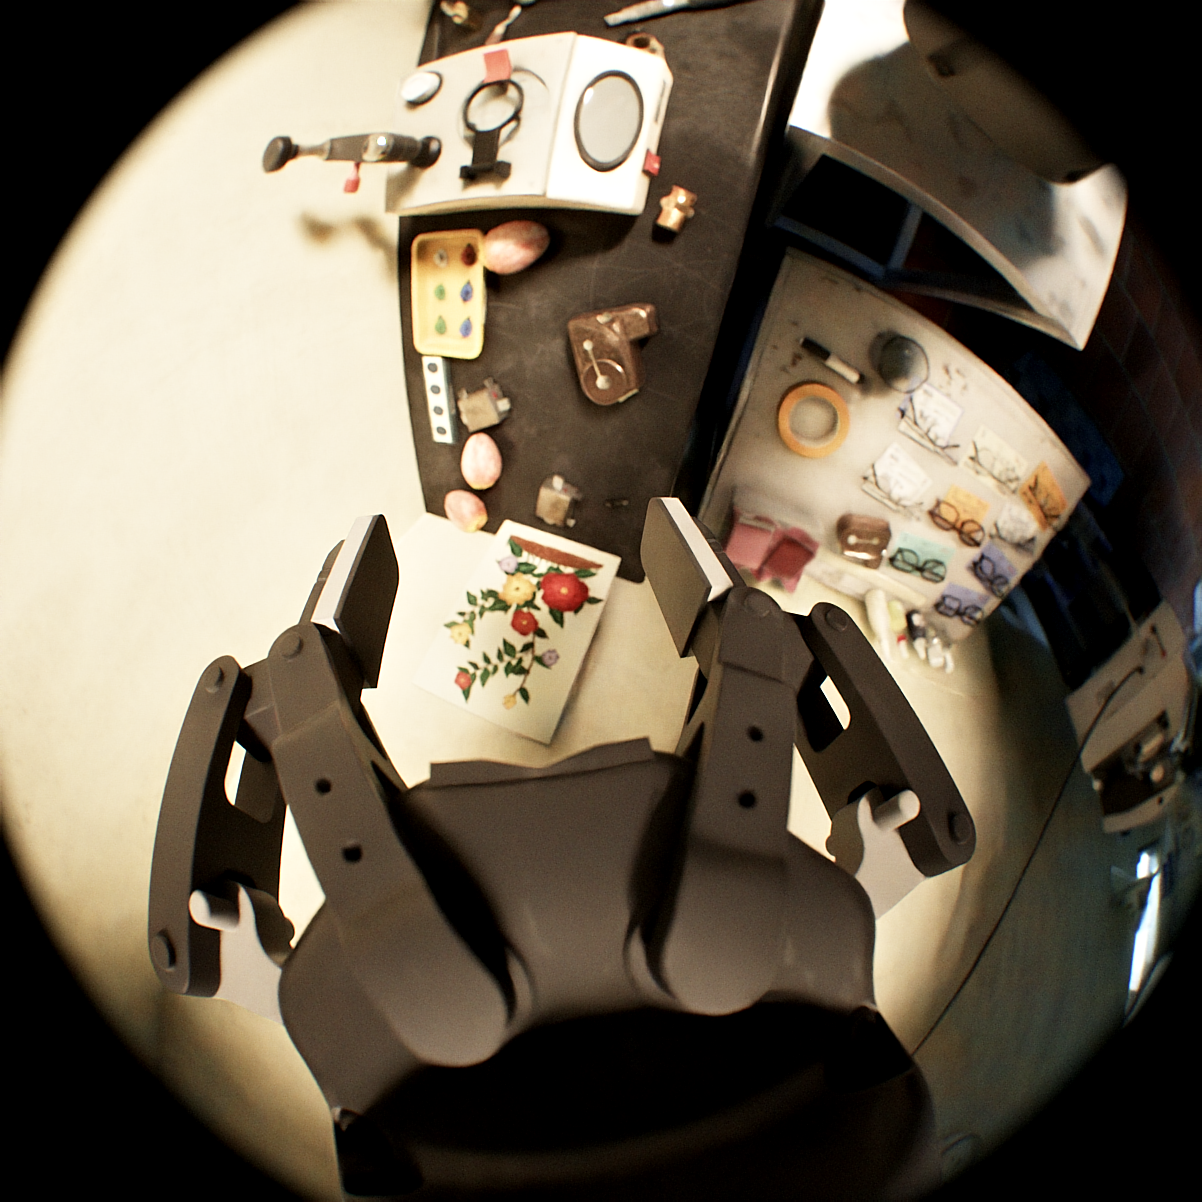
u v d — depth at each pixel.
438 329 0.374
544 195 0.186
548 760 0.425
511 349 0.394
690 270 0.285
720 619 0.073
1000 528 0.435
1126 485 0.455
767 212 0.480
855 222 0.549
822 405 0.461
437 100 0.105
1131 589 0.626
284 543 0.345
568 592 0.543
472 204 0.206
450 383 0.440
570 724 0.458
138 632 0.153
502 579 0.540
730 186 0.209
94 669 0.095
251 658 0.322
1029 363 0.529
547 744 0.429
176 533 0.187
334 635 0.059
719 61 0.098
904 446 0.447
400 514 0.573
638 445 0.448
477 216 0.272
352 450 0.412
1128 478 0.433
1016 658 0.720
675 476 0.472
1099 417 0.430
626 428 0.436
